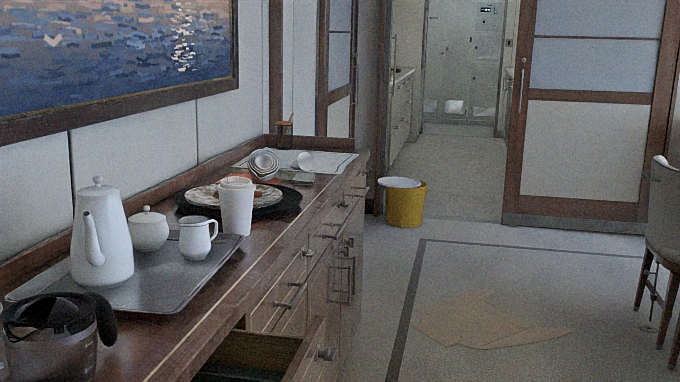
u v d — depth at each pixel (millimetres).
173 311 1121
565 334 3133
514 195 4801
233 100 2488
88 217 1144
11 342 846
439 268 3965
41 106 1337
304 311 1819
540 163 4723
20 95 1273
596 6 4431
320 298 2028
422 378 2708
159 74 1835
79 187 1523
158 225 1450
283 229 1662
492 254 4240
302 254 1726
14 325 849
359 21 4776
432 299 3505
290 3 3174
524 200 4796
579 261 4154
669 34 4374
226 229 1585
